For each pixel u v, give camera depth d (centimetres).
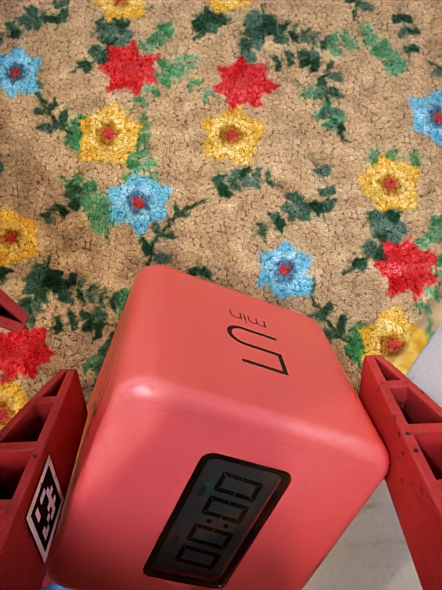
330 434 10.4
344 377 13.1
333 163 23.7
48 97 24.5
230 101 24.3
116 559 11.3
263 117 24.1
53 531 10.5
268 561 11.8
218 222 23.3
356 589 20.9
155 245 23.1
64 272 22.9
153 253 23.0
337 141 23.9
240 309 14.3
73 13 25.2
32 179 23.7
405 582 20.9
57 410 11.3
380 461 10.7
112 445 9.8
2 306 9.6
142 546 11.2
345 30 24.9
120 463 10.1
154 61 24.7
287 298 22.6
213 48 24.8
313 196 23.4
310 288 22.7
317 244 23.0
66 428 11.7
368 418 11.7
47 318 22.6
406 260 22.8
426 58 24.6
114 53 24.8
